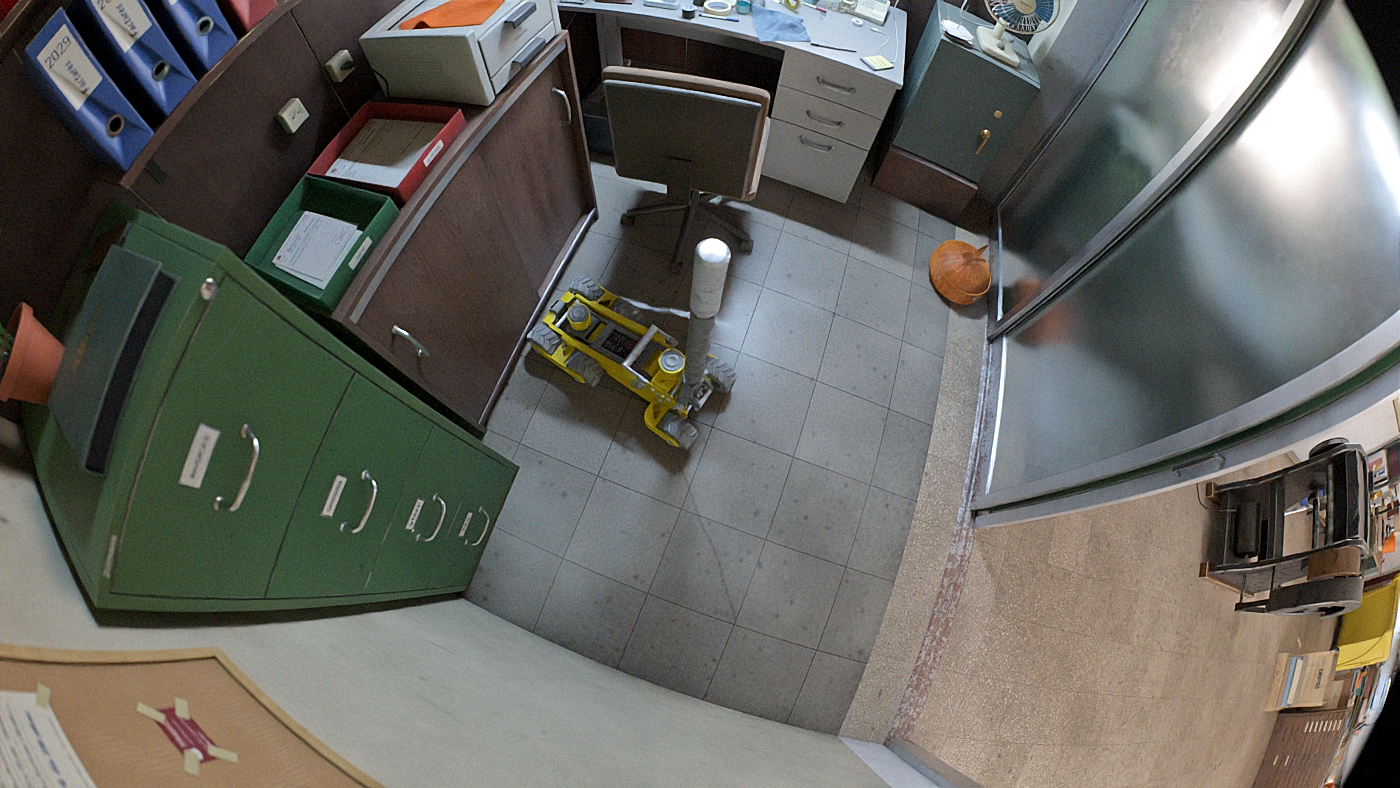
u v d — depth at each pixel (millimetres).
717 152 1226
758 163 1498
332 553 745
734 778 814
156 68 317
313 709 458
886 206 2006
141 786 125
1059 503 1093
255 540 542
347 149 966
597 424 1681
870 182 2052
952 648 1405
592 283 1721
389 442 851
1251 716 907
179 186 620
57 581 222
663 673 1413
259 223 894
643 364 1553
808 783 859
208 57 398
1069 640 1368
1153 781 1000
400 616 1017
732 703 1376
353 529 757
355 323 865
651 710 1127
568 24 1794
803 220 1966
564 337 1654
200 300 371
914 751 1154
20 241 252
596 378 1653
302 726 387
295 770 309
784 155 1852
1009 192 1807
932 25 1393
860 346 1776
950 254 1746
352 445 740
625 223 1920
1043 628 1398
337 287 808
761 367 1748
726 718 1252
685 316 1813
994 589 1466
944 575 1492
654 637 1453
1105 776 1096
